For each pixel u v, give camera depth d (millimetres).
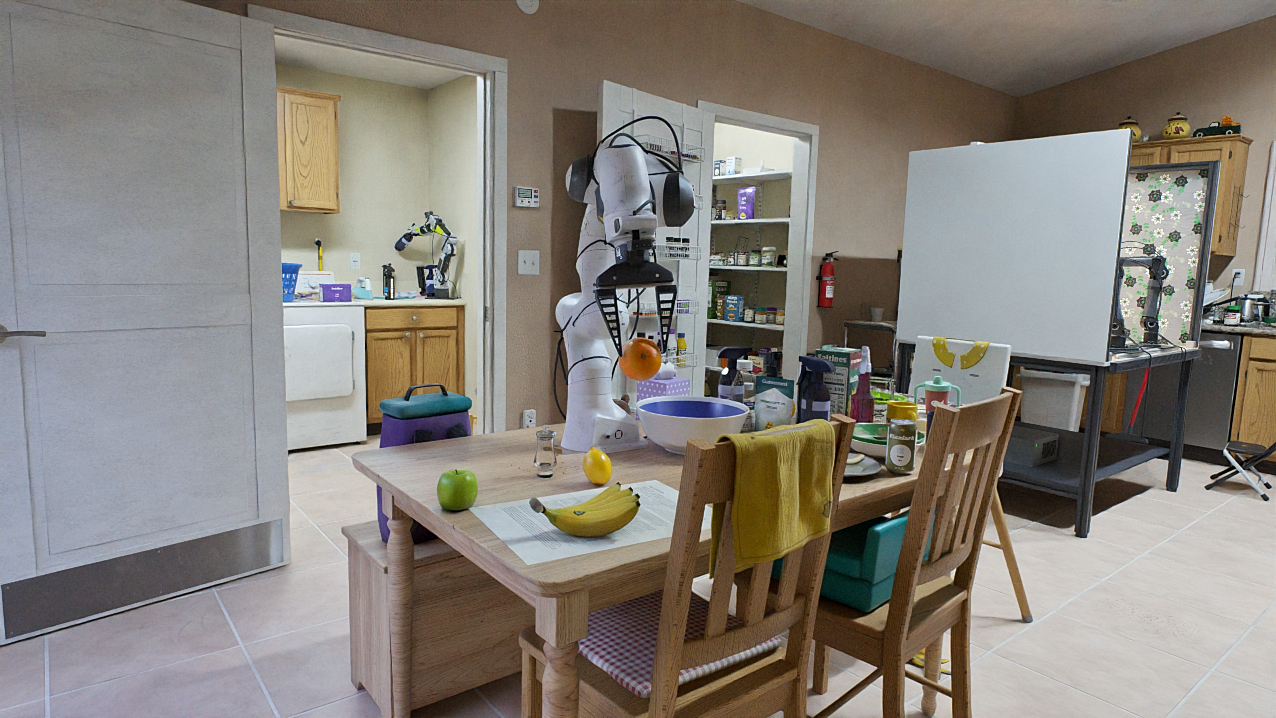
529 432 2030
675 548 1153
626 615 1533
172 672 2156
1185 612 2725
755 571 1255
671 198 1352
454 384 5249
